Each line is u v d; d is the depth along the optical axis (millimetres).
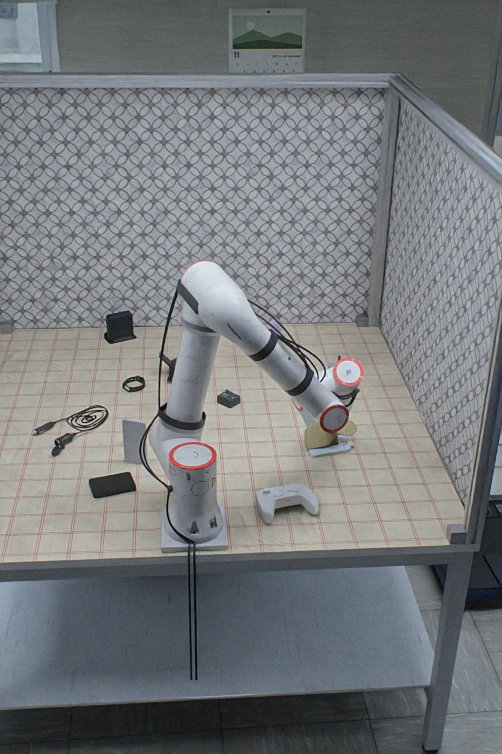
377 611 2850
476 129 3775
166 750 2662
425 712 2639
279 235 3233
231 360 3133
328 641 2734
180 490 2189
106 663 2643
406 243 2972
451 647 2463
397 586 2953
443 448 2606
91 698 2529
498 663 2981
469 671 2949
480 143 2198
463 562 2322
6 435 2689
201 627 2776
